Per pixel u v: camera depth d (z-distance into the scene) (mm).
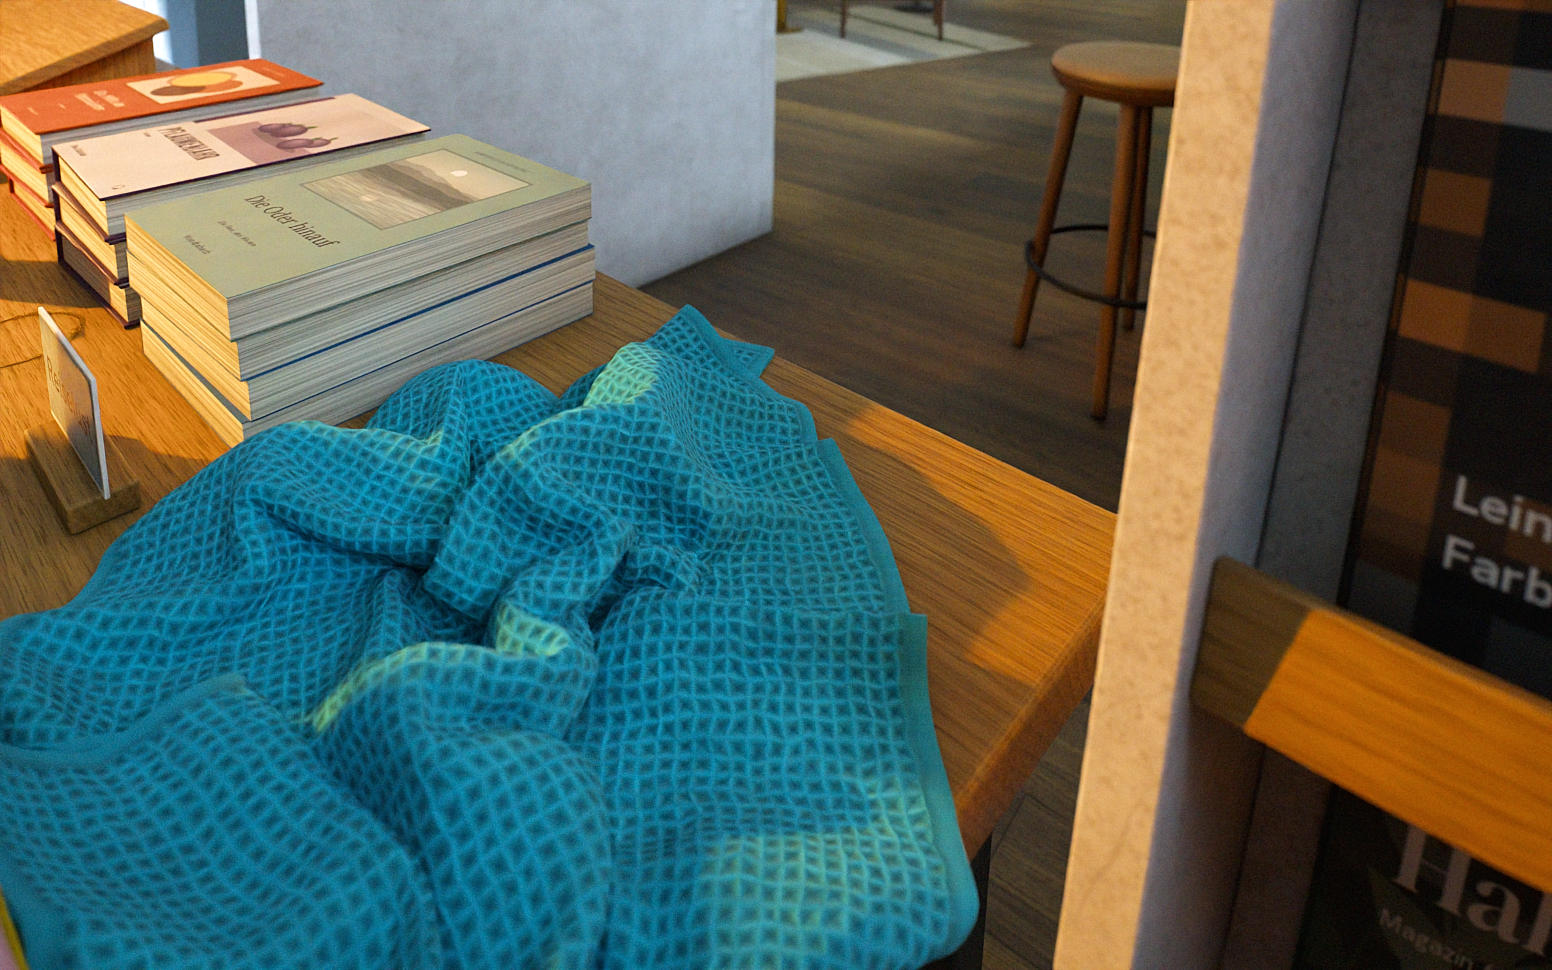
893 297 2264
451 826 252
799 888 252
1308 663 224
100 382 517
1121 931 240
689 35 2326
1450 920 280
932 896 260
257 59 913
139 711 315
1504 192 246
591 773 277
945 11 6128
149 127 736
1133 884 239
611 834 280
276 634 351
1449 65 258
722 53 2418
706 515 385
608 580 376
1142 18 5952
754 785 297
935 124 3667
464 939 237
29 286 625
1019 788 329
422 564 368
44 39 950
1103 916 244
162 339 521
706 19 2362
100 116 720
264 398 452
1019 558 398
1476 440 241
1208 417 229
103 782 267
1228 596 237
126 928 212
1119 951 241
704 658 325
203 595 344
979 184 3025
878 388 1882
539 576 332
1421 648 215
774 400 486
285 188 568
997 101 4003
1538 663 226
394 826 261
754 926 242
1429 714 208
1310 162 265
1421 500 246
